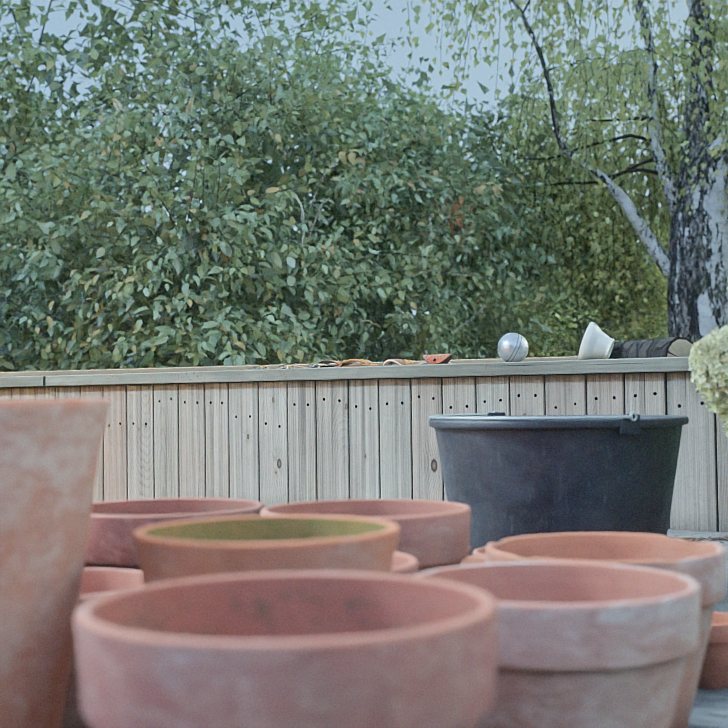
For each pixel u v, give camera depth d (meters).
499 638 0.758
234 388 3.263
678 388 2.610
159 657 0.500
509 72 11.934
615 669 0.757
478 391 2.868
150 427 3.425
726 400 1.472
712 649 1.192
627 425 1.549
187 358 7.448
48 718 0.776
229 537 0.881
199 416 3.329
